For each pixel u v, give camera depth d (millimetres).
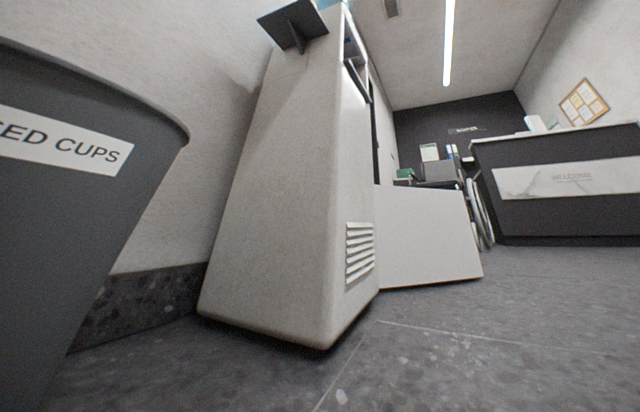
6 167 112
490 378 243
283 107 576
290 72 652
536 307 455
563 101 2664
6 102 116
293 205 406
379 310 452
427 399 214
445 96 4247
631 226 1471
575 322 377
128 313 321
